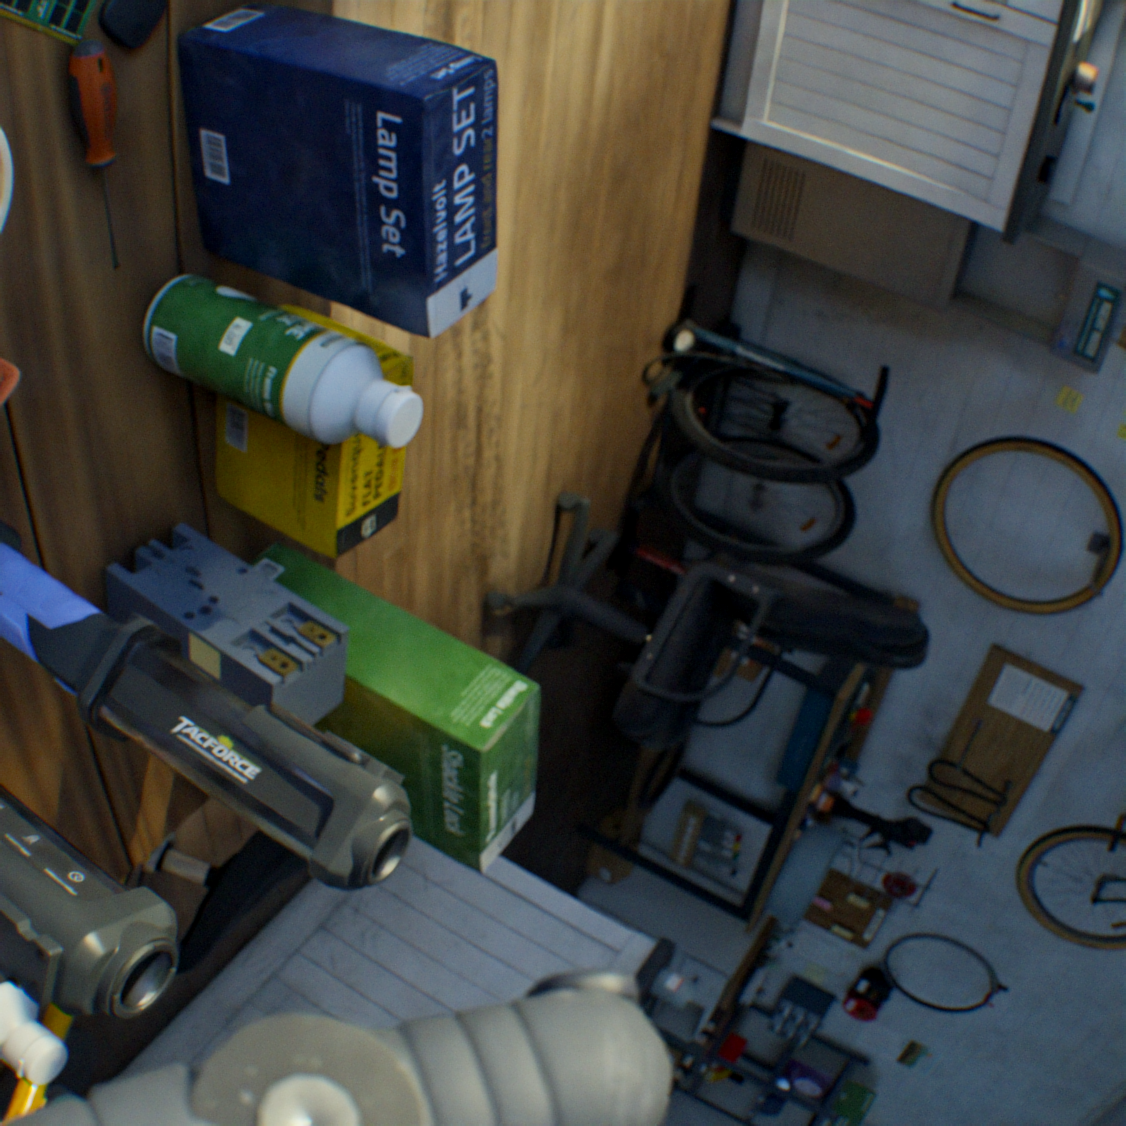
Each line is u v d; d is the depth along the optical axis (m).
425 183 0.613
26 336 0.646
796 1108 6.431
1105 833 3.868
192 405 0.815
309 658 0.774
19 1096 1.154
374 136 0.608
